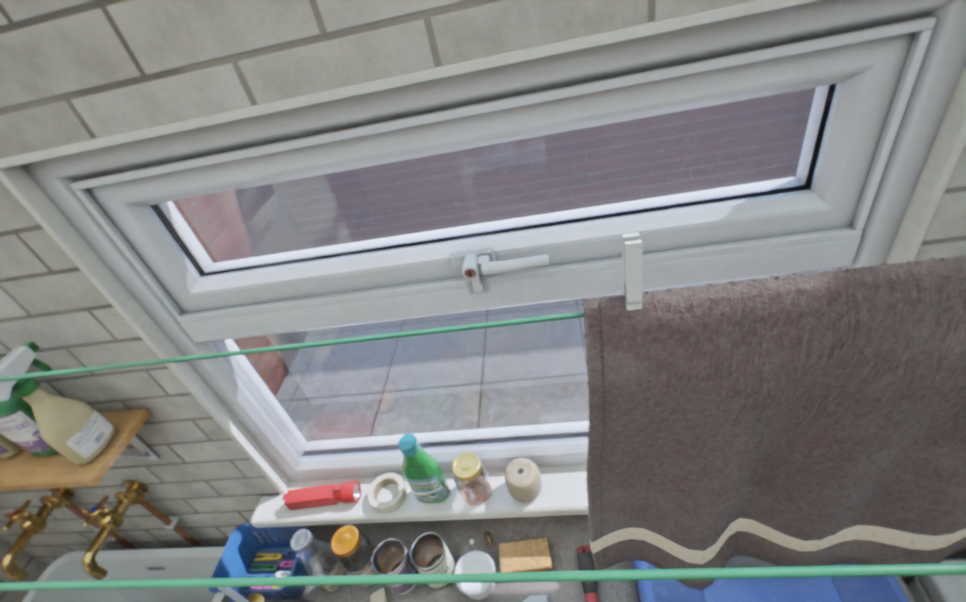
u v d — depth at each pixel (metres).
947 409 0.342
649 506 0.452
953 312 0.287
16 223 0.672
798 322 0.301
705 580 0.485
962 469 0.376
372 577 0.215
